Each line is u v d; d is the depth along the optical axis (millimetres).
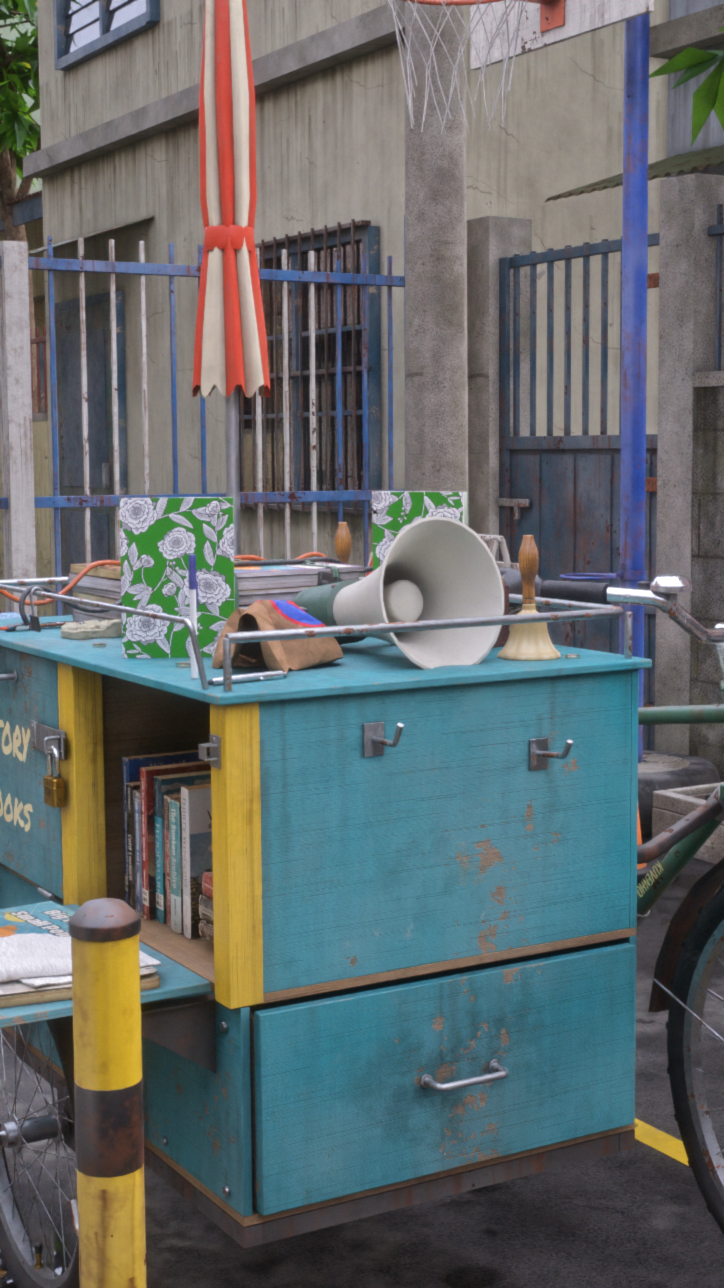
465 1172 2242
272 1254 2686
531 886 2255
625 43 5540
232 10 3024
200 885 2303
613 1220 2796
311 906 2094
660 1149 3076
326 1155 2114
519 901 2248
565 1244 2713
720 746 5950
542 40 5441
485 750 2201
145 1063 2315
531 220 7011
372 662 2289
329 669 2219
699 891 2580
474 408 7075
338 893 2111
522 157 7454
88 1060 1578
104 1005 1570
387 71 7495
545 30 5415
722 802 2523
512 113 7409
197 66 9050
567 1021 2281
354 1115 2129
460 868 2197
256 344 3075
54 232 10892
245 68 3045
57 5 10496
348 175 7822
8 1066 3518
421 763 2155
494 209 7406
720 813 2536
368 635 2339
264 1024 2055
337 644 2255
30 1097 3348
